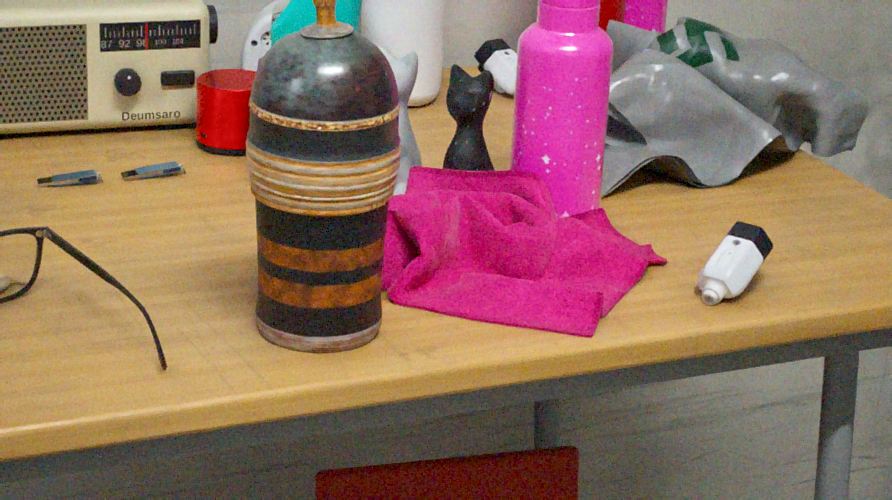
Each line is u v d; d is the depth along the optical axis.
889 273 1.388
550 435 1.932
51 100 1.550
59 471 1.155
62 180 1.464
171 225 1.403
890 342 1.393
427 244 1.293
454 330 1.257
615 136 1.608
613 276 1.343
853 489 2.255
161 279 1.310
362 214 1.184
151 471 1.861
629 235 1.431
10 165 1.503
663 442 2.110
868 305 1.333
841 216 1.492
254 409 1.160
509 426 2.017
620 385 1.306
